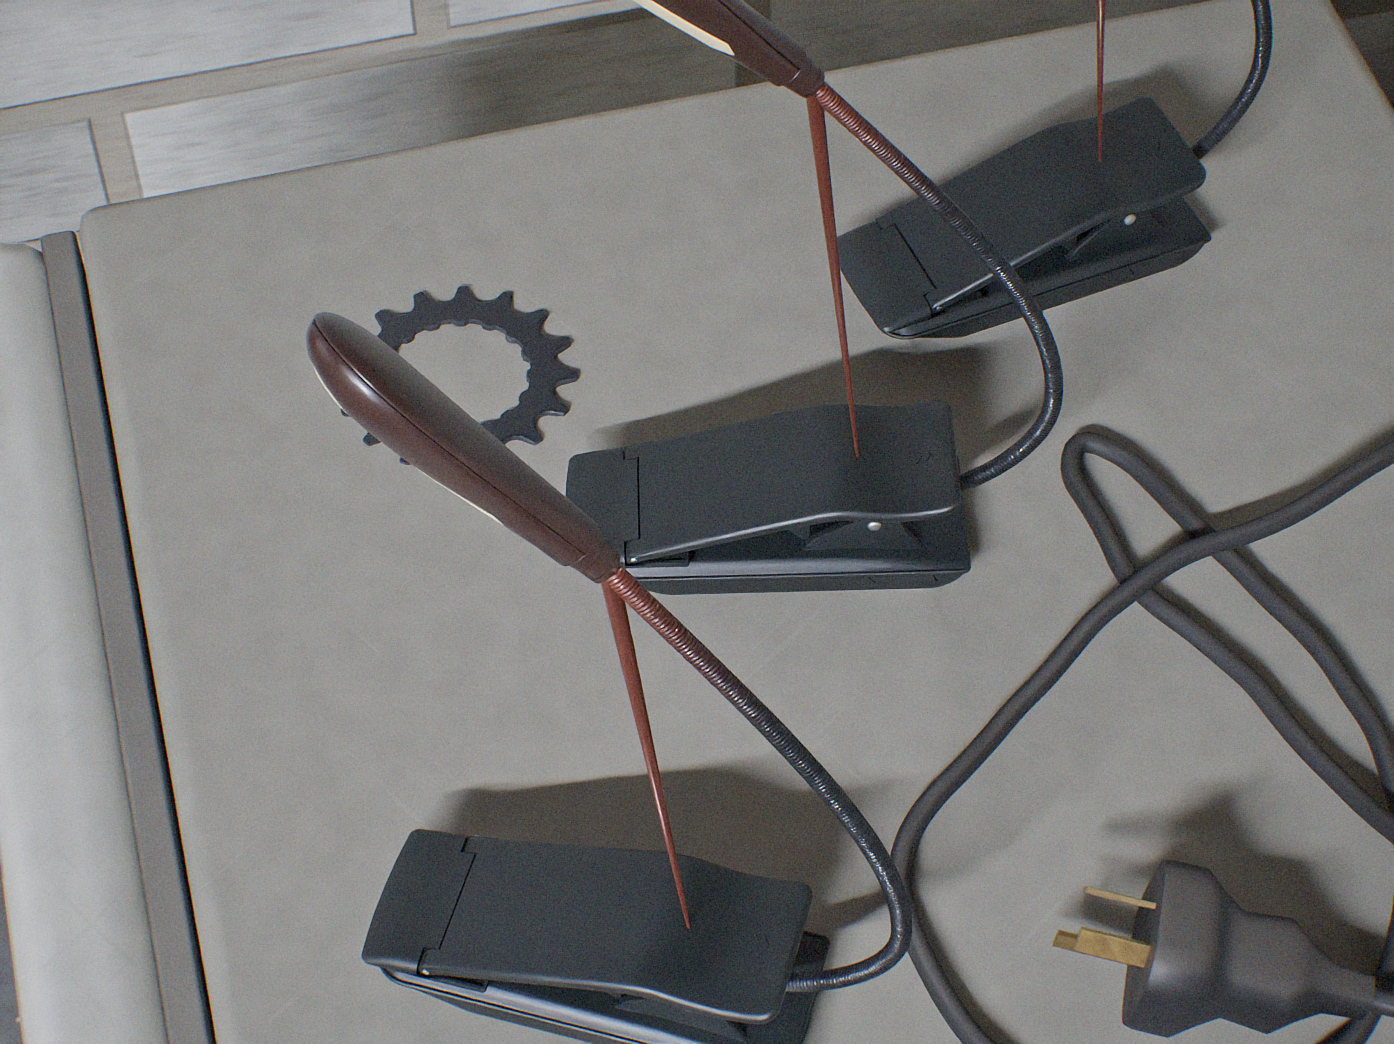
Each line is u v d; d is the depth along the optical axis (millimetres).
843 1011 685
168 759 739
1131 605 759
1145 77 885
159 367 814
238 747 733
